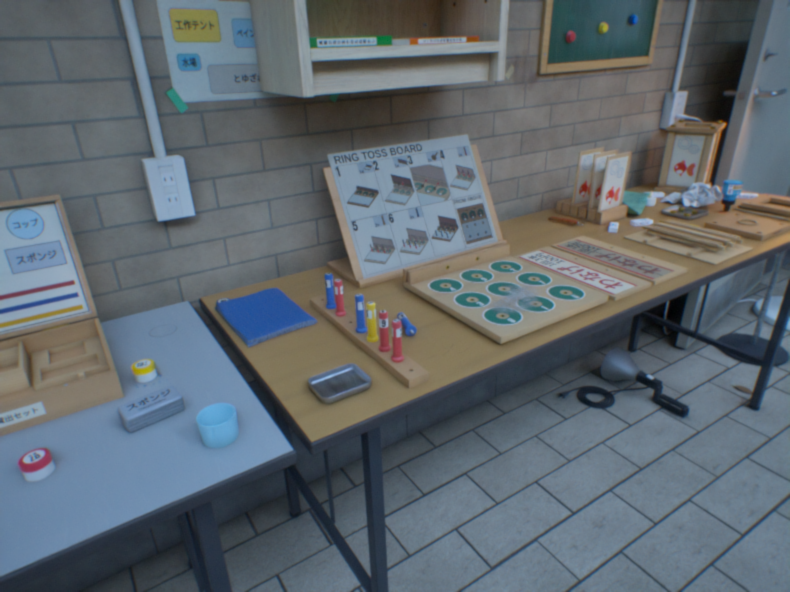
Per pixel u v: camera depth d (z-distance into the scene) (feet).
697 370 6.959
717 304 7.762
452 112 4.736
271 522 4.945
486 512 4.972
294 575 4.449
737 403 6.328
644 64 5.837
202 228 3.897
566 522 4.848
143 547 4.579
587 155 5.272
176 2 3.325
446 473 5.430
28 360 3.170
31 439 2.575
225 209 3.939
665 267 4.139
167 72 3.432
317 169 4.224
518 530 4.784
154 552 4.658
